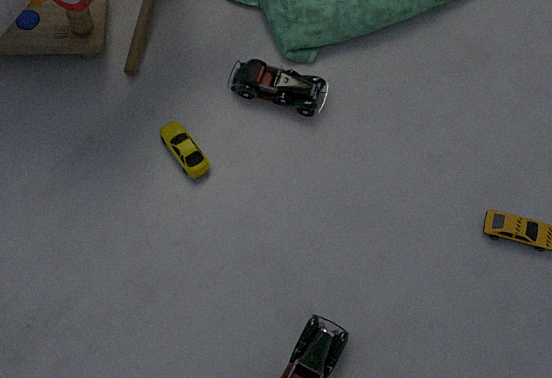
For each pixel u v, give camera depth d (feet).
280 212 2.744
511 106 2.875
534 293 2.595
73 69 3.007
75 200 2.791
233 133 2.873
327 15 2.900
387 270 2.646
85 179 2.822
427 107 2.886
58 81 2.989
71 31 2.876
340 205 2.746
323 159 2.818
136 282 2.663
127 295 2.646
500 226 2.634
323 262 2.666
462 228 2.695
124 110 2.928
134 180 2.813
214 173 2.812
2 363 2.570
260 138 2.861
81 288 2.661
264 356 2.548
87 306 2.636
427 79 2.933
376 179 2.780
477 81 2.921
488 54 2.966
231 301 2.624
